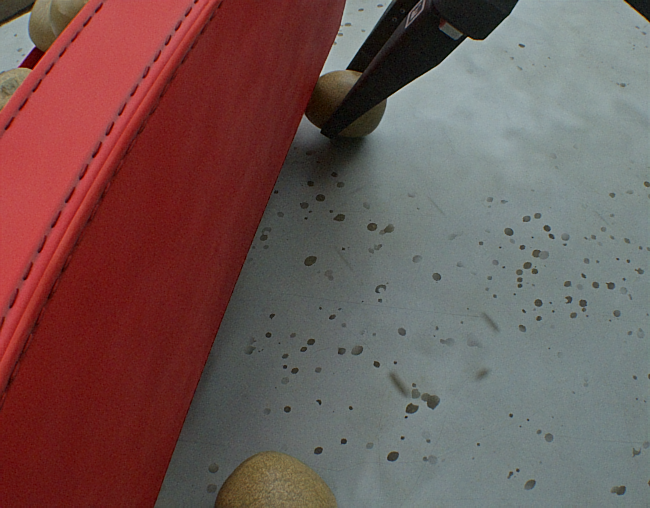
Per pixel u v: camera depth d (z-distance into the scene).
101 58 0.096
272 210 0.350
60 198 0.081
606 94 0.403
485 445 0.272
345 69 0.375
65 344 0.087
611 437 0.270
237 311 0.315
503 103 0.396
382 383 0.292
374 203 0.351
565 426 0.275
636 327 0.303
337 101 0.339
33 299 0.073
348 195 0.355
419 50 0.265
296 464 0.243
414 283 0.322
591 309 0.310
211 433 0.279
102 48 0.097
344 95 0.339
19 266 0.075
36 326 0.075
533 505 0.255
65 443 0.098
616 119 0.389
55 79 0.092
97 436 0.117
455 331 0.306
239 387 0.292
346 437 0.277
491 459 0.268
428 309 0.313
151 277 0.127
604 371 0.290
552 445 0.270
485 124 0.385
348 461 0.271
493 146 0.374
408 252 0.333
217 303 0.232
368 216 0.346
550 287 0.318
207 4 0.107
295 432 0.279
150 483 0.194
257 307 0.316
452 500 0.258
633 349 0.296
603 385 0.286
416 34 0.259
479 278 0.323
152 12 0.104
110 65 0.096
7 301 0.072
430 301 0.316
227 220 0.199
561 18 0.453
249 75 0.160
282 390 0.291
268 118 0.215
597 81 0.410
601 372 0.290
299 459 0.272
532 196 0.352
